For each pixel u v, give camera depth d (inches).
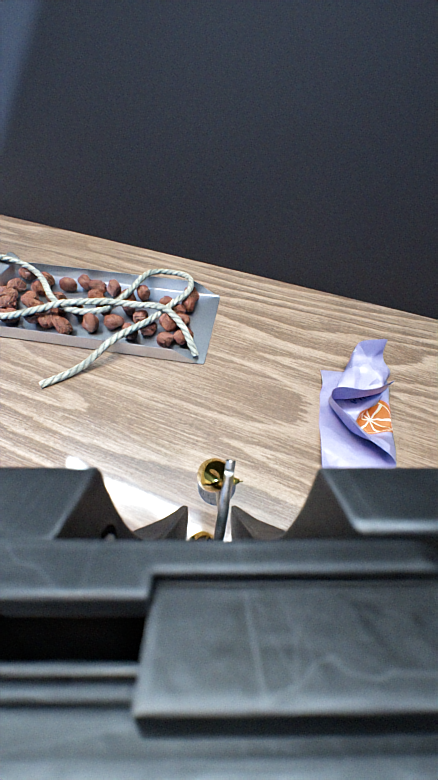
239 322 17.56
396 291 17.96
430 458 12.33
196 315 17.78
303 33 11.53
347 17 10.82
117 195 20.20
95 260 21.55
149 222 20.88
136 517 10.51
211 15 12.09
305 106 13.16
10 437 12.33
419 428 13.25
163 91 14.71
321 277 19.14
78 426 12.77
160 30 13.02
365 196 14.89
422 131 12.36
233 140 15.20
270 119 13.98
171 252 22.16
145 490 11.12
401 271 16.97
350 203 15.37
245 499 11.03
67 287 18.48
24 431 12.53
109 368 14.94
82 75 15.49
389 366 15.65
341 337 17.01
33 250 22.21
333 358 15.90
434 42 10.51
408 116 12.18
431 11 10.03
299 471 11.79
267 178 15.95
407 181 13.80
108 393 13.94
